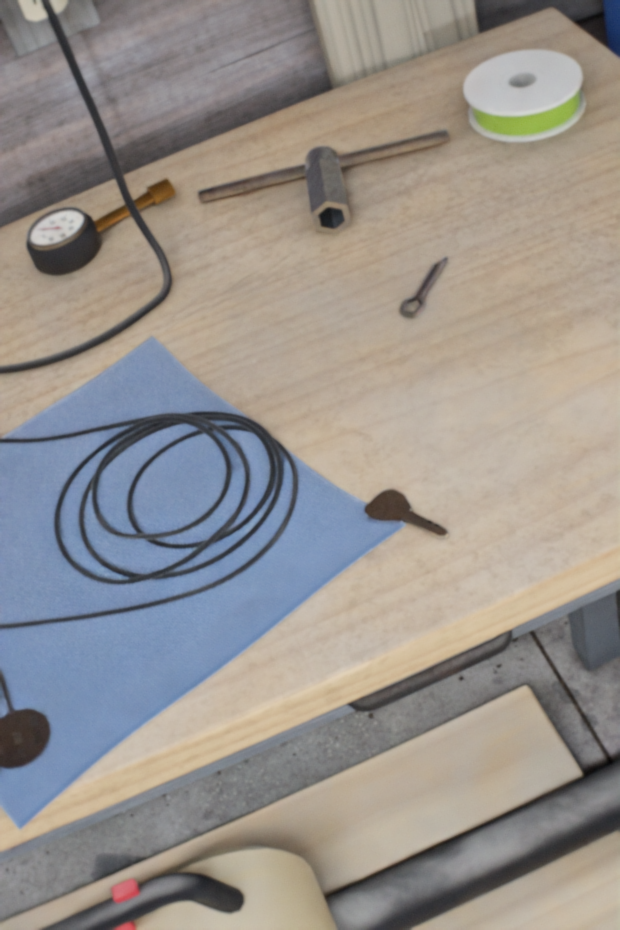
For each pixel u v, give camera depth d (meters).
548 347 0.784
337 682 0.660
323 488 0.747
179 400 0.831
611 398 0.742
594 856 1.383
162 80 1.037
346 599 0.689
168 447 0.799
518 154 0.932
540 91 0.936
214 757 0.668
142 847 1.621
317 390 0.807
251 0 1.016
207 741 0.656
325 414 0.791
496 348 0.795
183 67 1.035
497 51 1.041
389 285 0.862
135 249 0.965
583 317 0.795
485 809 1.457
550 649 1.682
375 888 1.330
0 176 1.042
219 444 0.786
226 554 0.727
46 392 0.872
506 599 0.665
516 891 1.378
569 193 0.885
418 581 0.686
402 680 0.734
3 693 0.694
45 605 0.737
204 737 0.653
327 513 0.733
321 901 1.288
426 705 1.669
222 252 0.934
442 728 1.546
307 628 0.682
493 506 0.708
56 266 0.955
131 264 0.952
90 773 0.650
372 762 1.537
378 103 1.026
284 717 0.665
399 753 1.537
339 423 0.782
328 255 0.901
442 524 0.709
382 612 0.677
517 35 1.053
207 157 1.031
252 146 1.026
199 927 1.203
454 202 0.909
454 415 0.764
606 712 1.596
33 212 1.076
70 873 1.618
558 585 0.671
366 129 1.003
